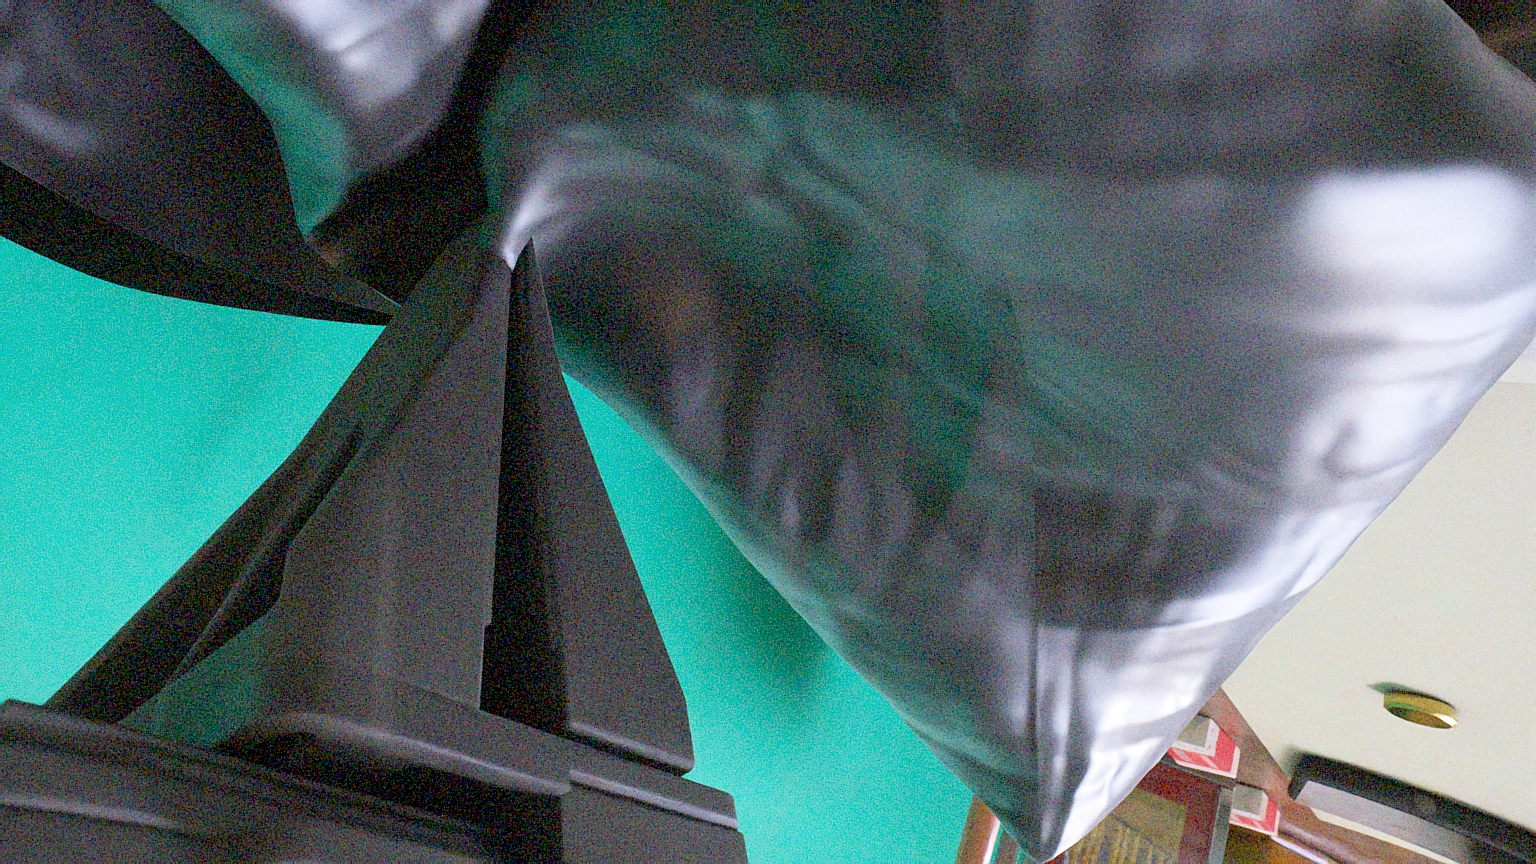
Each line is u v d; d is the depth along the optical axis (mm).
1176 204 103
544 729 106
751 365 170
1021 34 94
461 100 141
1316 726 448
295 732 84
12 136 173
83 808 71
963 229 120
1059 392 143
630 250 166
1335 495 143
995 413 153
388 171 146
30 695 300
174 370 333
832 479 174
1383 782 476
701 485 181
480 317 134
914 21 98
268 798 83
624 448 486
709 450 176
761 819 563
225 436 346
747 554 191
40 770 70
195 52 203
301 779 85
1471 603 287
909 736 683
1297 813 638
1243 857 715
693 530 522
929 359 153
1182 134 96
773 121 119
